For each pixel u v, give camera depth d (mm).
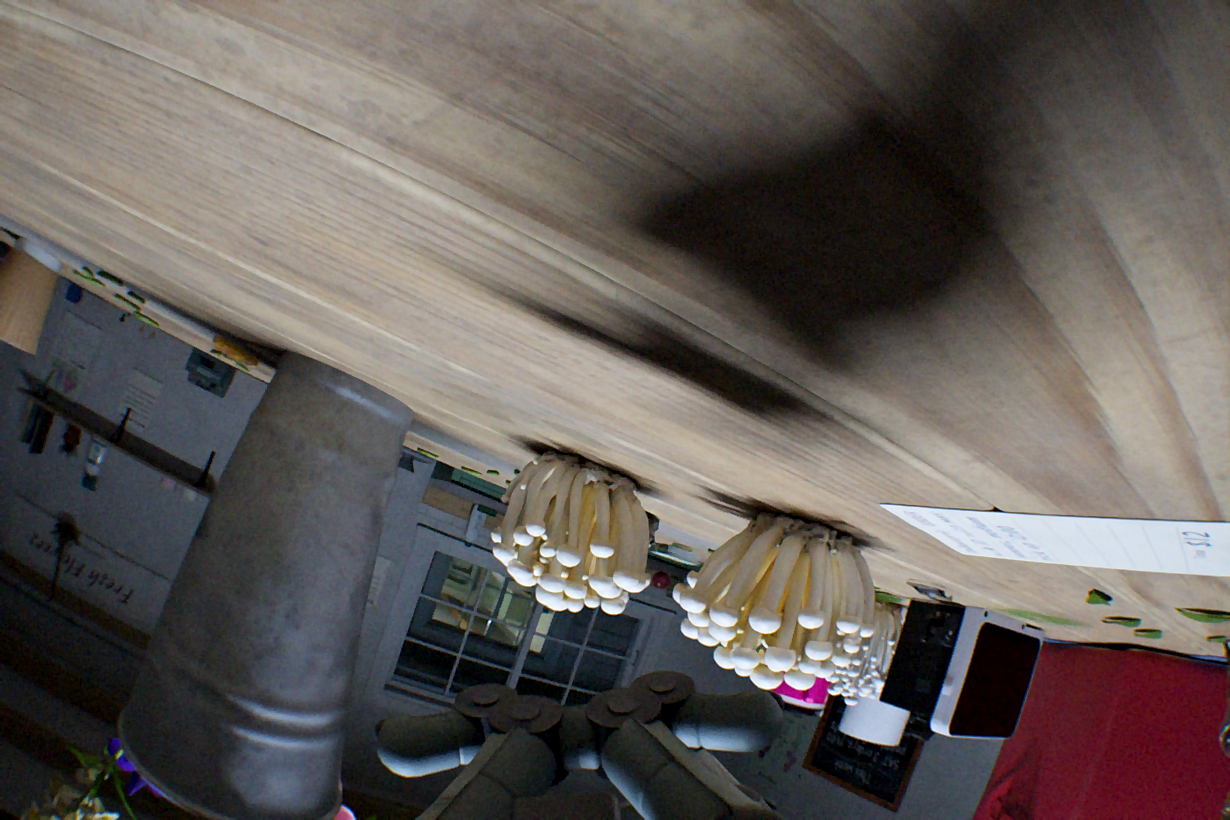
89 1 69
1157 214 51
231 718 312
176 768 287
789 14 52
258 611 341
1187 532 131
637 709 132
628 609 3697
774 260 99
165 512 2577
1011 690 492
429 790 2999
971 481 167
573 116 81
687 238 102
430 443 688
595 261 122
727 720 131
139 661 2392
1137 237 56
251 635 335
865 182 72
